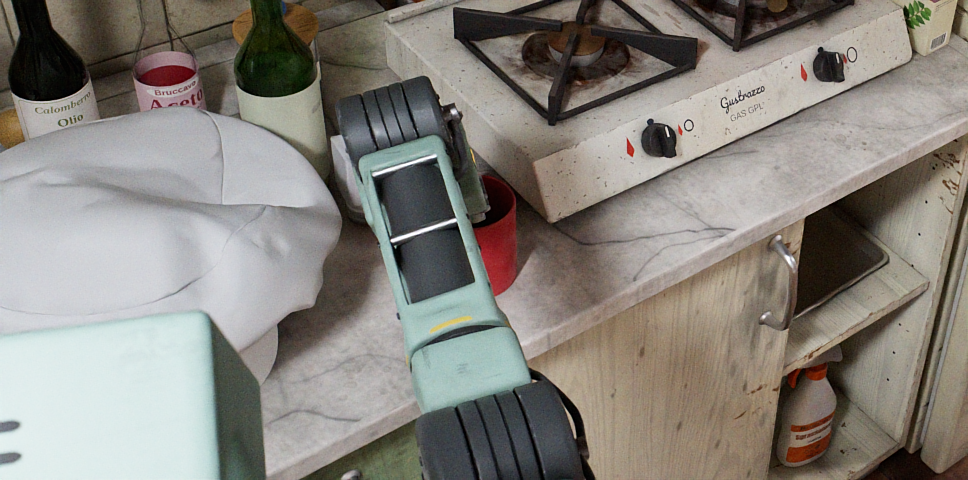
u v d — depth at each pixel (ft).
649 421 5.456
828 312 6.556
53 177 3.762
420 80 3.441
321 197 4.244
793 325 6.455
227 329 3.665
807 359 6.354
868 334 7.381
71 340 1.213
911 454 7.988
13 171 3.792
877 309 6.623
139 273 3.545
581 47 5.152
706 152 5.242
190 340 1.243
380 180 3.326
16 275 3.513
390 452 4.437
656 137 5.002
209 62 5.259
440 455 2.707
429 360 2.946
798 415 7.057
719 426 5.878
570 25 5.246
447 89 5.012
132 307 3.521
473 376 2.938
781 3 4.857
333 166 4.931
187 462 1.212
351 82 5.301
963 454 7.803
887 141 5.549
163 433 1.213
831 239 6.943
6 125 4.639
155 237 3.580
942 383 7.376
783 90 5.451
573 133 4.887
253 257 3.711
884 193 6.852
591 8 5.490
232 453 1.386
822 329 6.465
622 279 4.730
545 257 4.752
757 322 5.644
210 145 4.198
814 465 7.337
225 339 1.332
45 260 3.518
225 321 3.656
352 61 5.400
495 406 2.814
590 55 5.170
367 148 3.349
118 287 3.526
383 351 4.328
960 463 7.993
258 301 3.719
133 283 3.539
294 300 3.834
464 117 4.994
